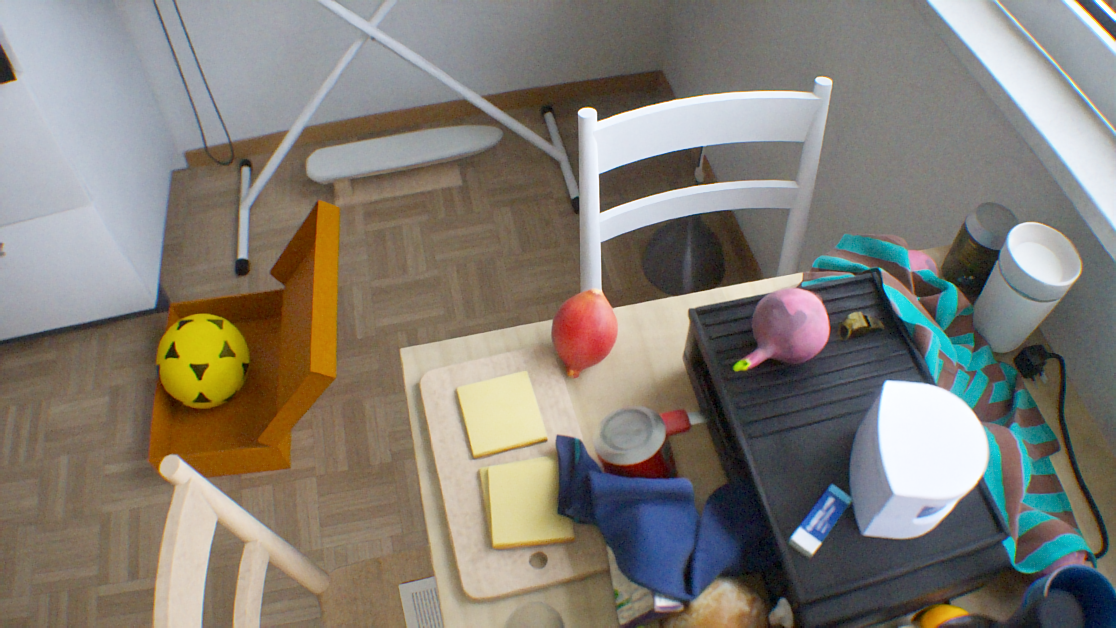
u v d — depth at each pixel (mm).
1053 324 924
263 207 2061
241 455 1555
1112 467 817
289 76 2021
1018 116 875
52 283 1595
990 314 865
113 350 1793
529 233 2009
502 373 874
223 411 1702
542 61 2189
